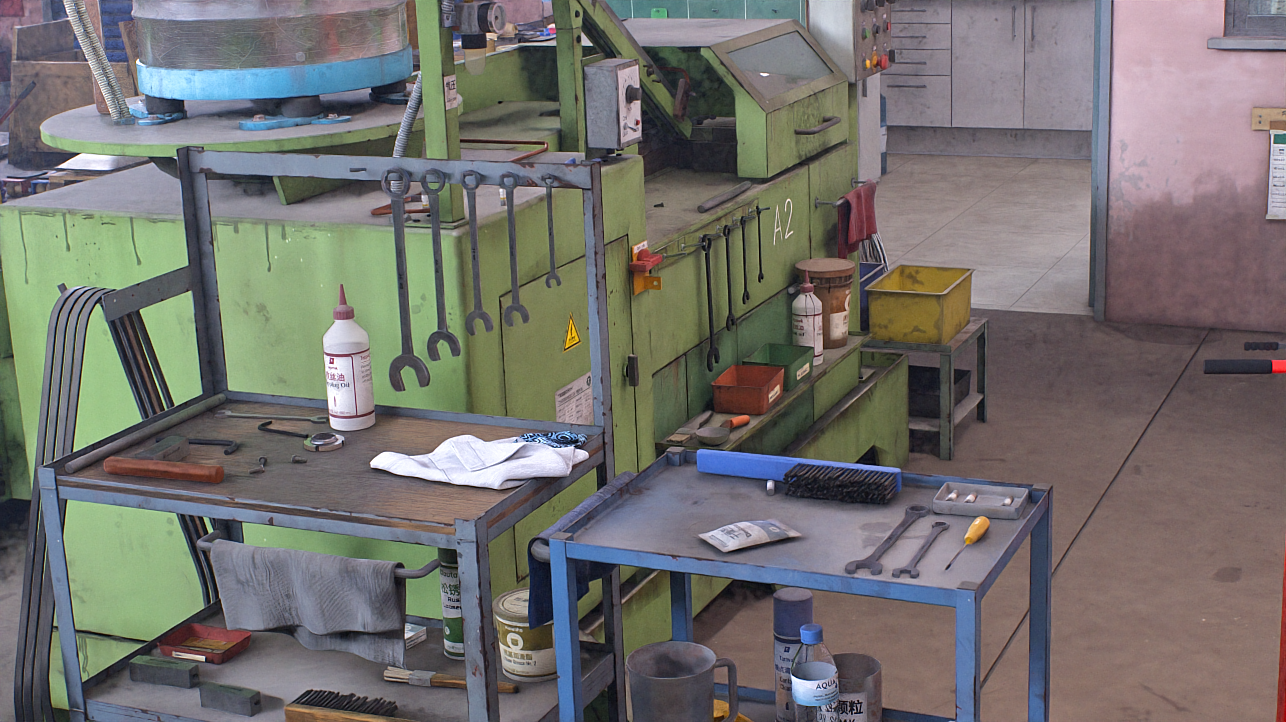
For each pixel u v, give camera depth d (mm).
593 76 3512
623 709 2935
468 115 4269
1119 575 4447
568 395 3434
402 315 2886
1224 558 4520
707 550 2429
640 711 2551
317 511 2571
